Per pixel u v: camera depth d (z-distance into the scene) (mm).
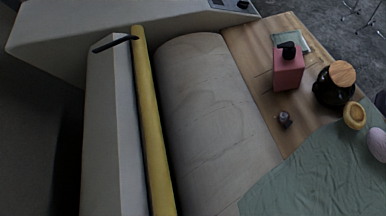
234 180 277
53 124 378
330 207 313
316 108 444
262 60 500
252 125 354
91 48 334
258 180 288
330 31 2056
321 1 2515
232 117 344
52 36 305
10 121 311
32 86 370
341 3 2657
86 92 296
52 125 375
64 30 318
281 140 368
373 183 361
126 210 202
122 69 309
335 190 334
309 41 619
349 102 440
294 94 453
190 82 366
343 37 2047
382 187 361
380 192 354
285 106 423
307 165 350
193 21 461
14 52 285
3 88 321
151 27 401
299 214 285
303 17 2097
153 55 420
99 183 217
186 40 434
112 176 218
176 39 430
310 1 2421
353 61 1800
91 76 301
